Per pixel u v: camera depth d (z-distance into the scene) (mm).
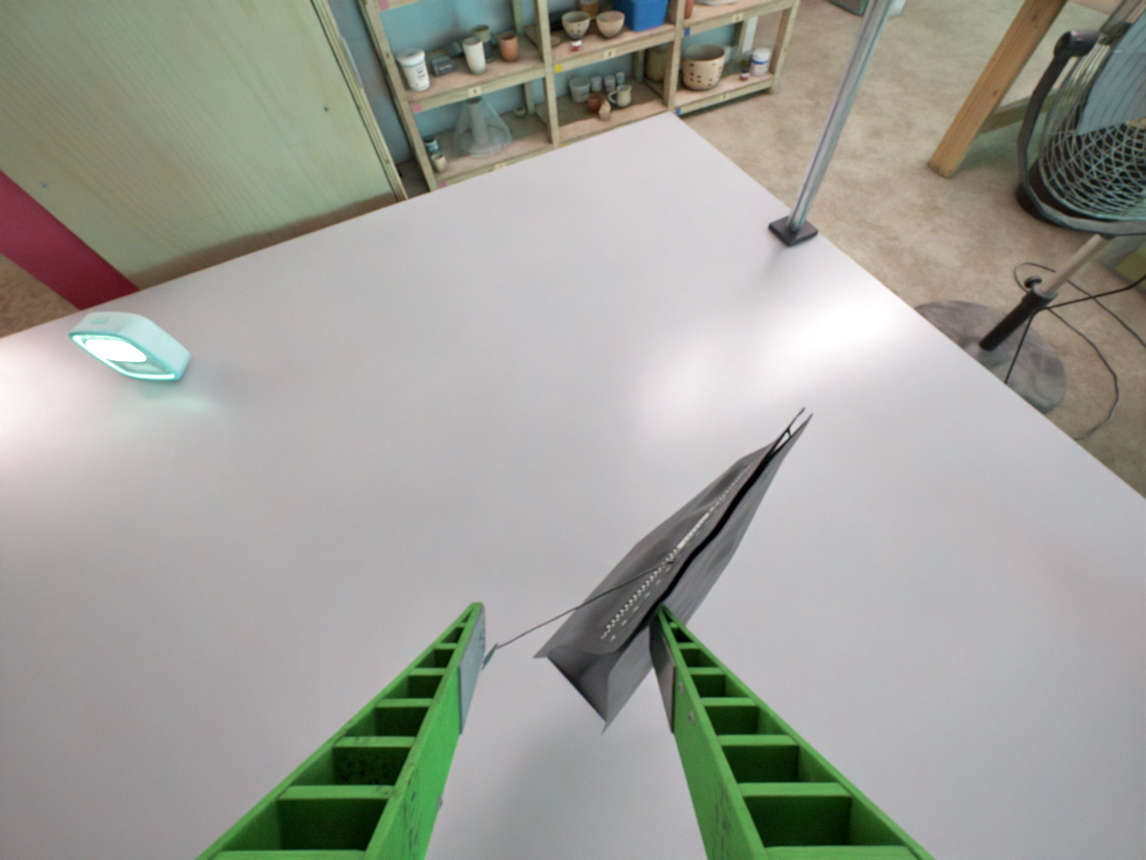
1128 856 393
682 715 129
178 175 809
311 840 92
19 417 716
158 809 454
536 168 960
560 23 2265
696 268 781
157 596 561
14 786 472
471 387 687
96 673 521
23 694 515
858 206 2171
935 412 615
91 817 454
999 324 1561
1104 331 1726
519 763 453
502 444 635
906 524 544
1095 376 1633
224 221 893
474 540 569
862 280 743
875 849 81
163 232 868
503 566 551
